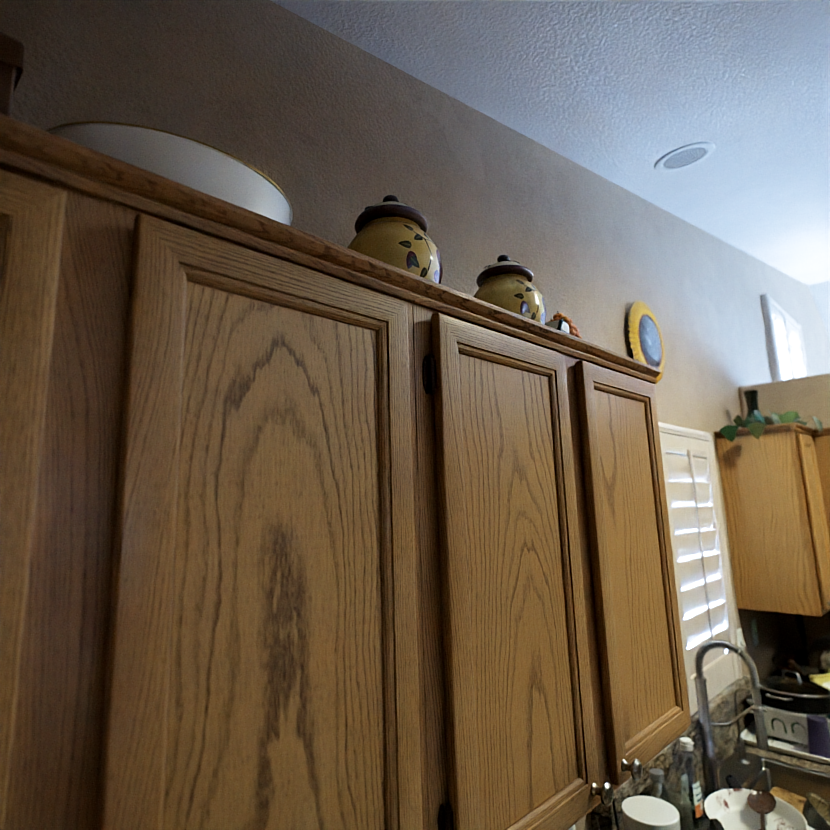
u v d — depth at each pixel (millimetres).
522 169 1621
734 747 1930
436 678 670
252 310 549
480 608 728
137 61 832
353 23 1121
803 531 2257
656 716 1038
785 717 2095
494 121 1547
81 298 452
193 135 881
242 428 523
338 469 596
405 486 650
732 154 2022
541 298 1079
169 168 558
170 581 452
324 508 576
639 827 1276
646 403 1210
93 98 779
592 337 1787
